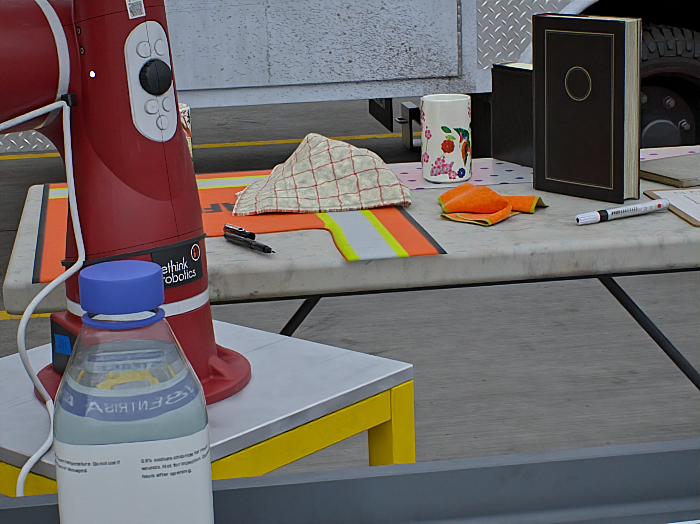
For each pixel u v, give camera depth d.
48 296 1.780
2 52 1.361
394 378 1.518
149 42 1.405
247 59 4.485
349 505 0.851
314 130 7.489
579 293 4.433
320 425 1.445
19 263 1.848
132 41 1.397
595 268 1.869
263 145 7.113
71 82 1.420
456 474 0.856
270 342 1.628
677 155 2.384
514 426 3.385
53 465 1.308
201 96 4.504
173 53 4.451
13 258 1.881
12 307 1.778
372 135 7.280
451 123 2.207
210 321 1.494
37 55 1.386
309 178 2.107
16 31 1.375
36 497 0.834
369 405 1.497
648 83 4.952
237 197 2.178
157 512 0.732
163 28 1.424
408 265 1.834
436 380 3.712
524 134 2.327
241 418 1.400
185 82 4.474
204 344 1.475
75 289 1.448
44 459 1.317
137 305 0.727
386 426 1.533
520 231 1.922
